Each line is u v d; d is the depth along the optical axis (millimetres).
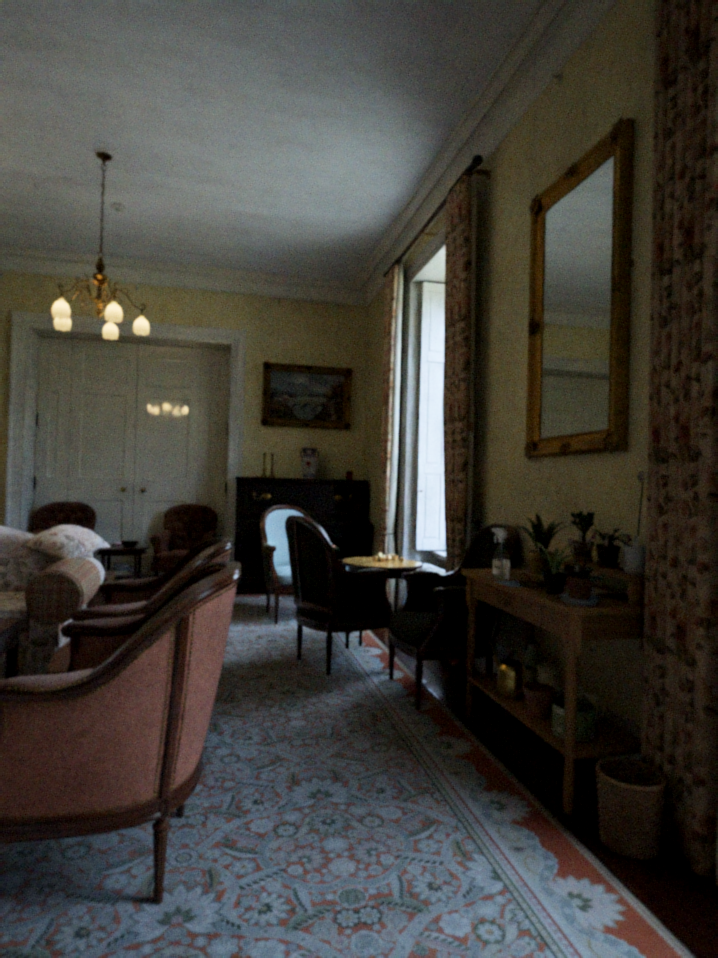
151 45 3307
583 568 2248
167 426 7123
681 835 1936
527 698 2529
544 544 2827
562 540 2982
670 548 2020
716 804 1827
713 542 1849
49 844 1902
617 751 2217
